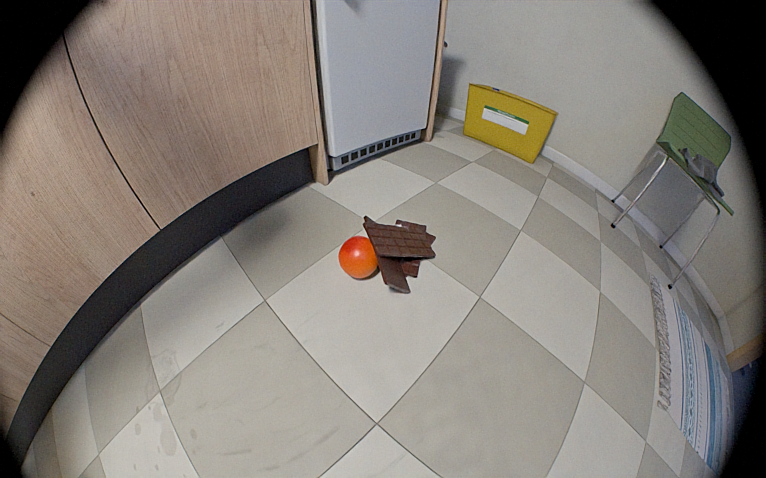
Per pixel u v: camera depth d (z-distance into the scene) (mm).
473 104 830
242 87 286
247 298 409
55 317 160
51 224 116
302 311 395
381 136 653
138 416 243
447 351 353
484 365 336
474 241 502
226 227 522
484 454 252
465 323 382
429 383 323
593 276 448
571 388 293
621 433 212
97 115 111
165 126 228
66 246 159
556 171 856
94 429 188
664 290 412
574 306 395
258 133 383
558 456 226
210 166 350
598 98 515
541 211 604
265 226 533
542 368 323
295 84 357
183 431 250
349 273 401
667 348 283
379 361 345
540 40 510
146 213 289
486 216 563
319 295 415
